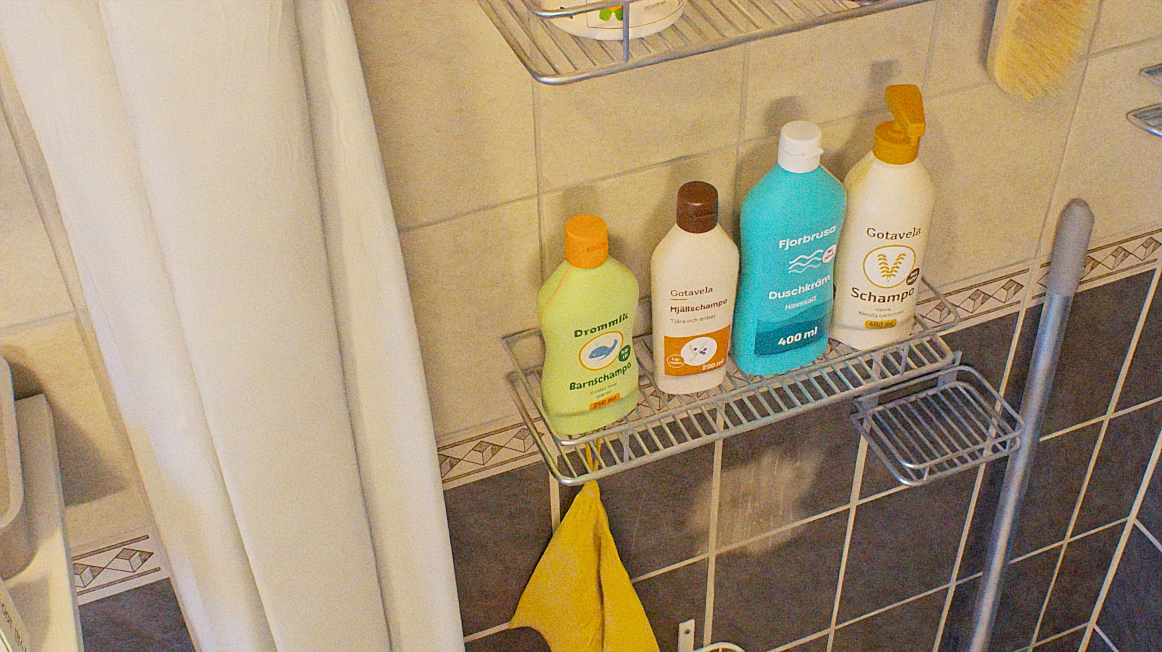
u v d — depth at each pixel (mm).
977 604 1380
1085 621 1654
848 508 1288
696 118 915
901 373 980
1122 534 1548
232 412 671
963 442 1296
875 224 924
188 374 658
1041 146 1073
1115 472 1451
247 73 564
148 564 970
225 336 642
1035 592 1552
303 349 677
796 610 1366
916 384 1206
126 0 529
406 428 768
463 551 1101
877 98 970
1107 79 1055
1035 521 1448
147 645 1022
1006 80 944
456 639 899
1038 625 1610
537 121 865
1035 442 1250
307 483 731
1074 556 1534
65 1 534
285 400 688
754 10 878
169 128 565
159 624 1013
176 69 550
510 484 1072
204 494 708
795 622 1380
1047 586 1554
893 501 1312
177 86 554
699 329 926
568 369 900
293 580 759
